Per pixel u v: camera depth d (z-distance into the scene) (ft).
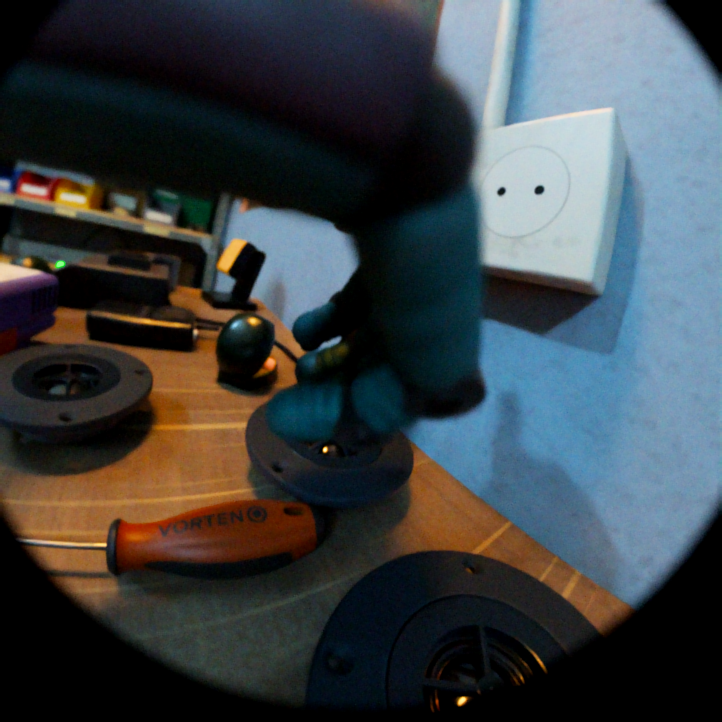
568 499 0.383
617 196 0.363
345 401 0.175
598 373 0.394
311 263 1.393
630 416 0.340
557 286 0.446
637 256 0.366
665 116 0.323
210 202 4.928
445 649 0.167
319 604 0.238
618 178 0.354
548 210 0.395
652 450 0.301
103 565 0.192
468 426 0.580
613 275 0.396
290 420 0.173
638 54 0.347
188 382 0.642
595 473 0.361
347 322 0.329
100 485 0.287
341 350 0.298
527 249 0.420
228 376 0.689
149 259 1.042
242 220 3.370
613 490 0.330
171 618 0.173
